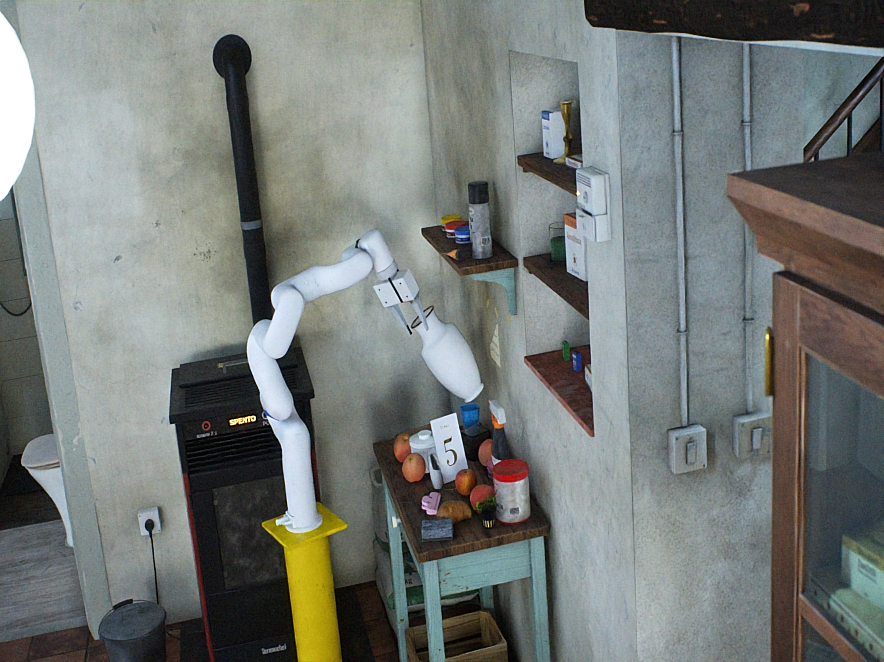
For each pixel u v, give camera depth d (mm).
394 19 4214
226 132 4159
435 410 4618
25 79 855
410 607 4136
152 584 4491
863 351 996
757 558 2645
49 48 3938
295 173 4257
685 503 2560
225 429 3750
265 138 4199
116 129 4060
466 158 3761
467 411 3798
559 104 3156
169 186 4152
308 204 4297
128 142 4081
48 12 3910
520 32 2946
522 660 3872
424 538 3190
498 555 3233
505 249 3383
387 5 4196
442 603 4177
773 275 1148
